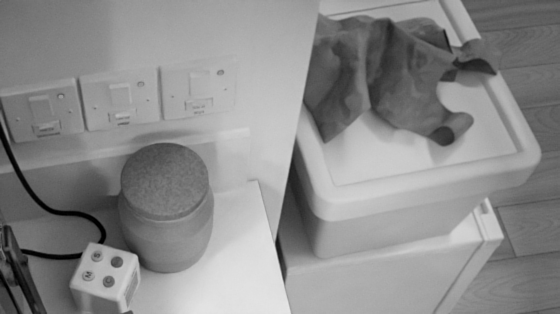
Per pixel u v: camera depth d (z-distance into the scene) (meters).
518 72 2.224
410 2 1.297
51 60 0.777
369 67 1.180
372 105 1.187
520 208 2.023
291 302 1.524
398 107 1.147
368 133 1.179
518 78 2.214
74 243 1.004
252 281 0.966
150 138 0.919
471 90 1.206
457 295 1.617
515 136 1.155
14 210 0.996
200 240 0.920
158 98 0.844
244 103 0.884
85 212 1.023
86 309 0.950
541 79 2.209
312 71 1.159
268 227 0.999
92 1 0.714
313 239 1.355
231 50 0.801
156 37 0.769
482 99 1.197
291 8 0.757
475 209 1.425
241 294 0.960
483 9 2.340
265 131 0.939
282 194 1.077
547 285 1.922
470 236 1.398
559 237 1.979
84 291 0.901
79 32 0.747
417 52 1.107
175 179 0.868
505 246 1.976
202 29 0.767
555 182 2.053
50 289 0.977
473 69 1.213
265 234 0.995
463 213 1.308
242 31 0.778
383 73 1.168
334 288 1.492
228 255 0.984
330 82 1.155
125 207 0.893
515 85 2.203
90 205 1.012
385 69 1.163
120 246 0.998
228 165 0.973
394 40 1.131
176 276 0.975
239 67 0.827
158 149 0.888
